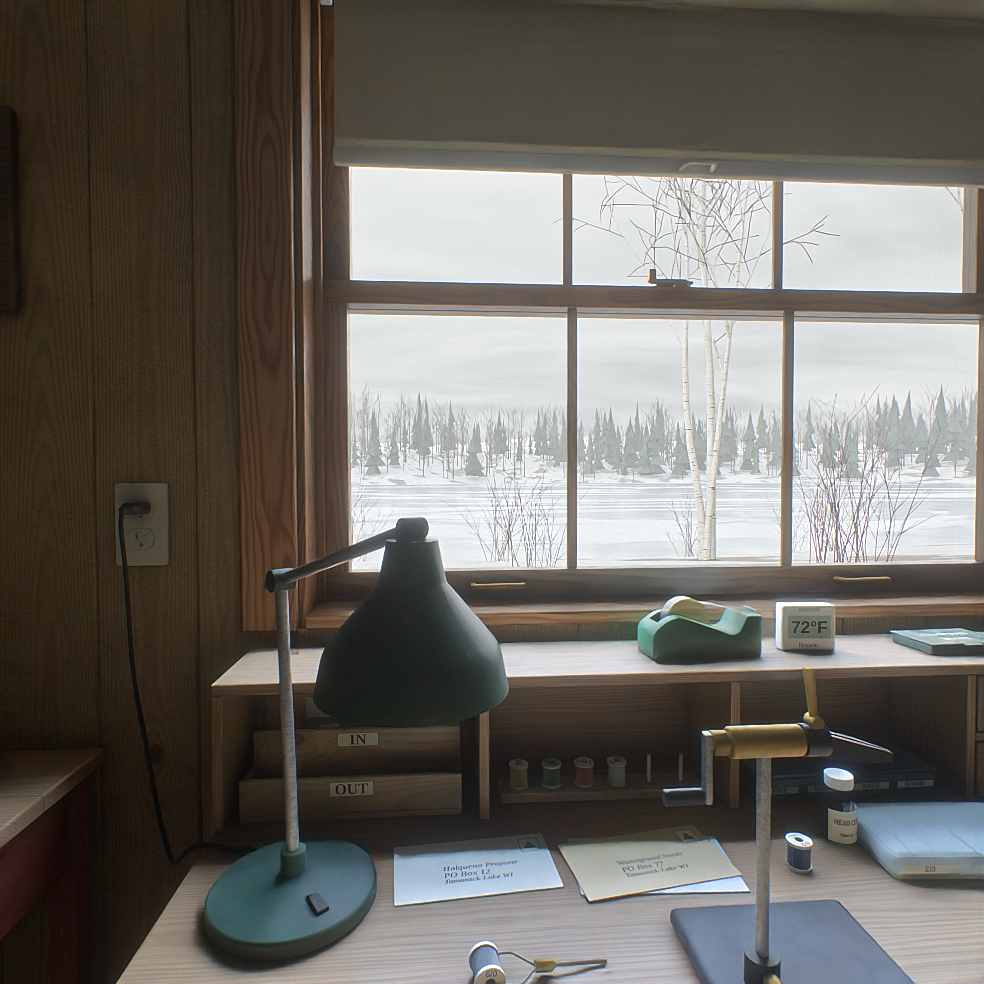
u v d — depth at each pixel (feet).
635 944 1.746
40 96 2.715
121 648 2.805
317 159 3.038
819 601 3.121
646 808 2.460
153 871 2.842
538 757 2.853
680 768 2.602
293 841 1.916
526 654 2.663
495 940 1.763
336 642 1.340
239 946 1.690
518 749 2.845
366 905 1.860
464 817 2.399
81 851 2.641
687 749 2.886
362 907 1.838
